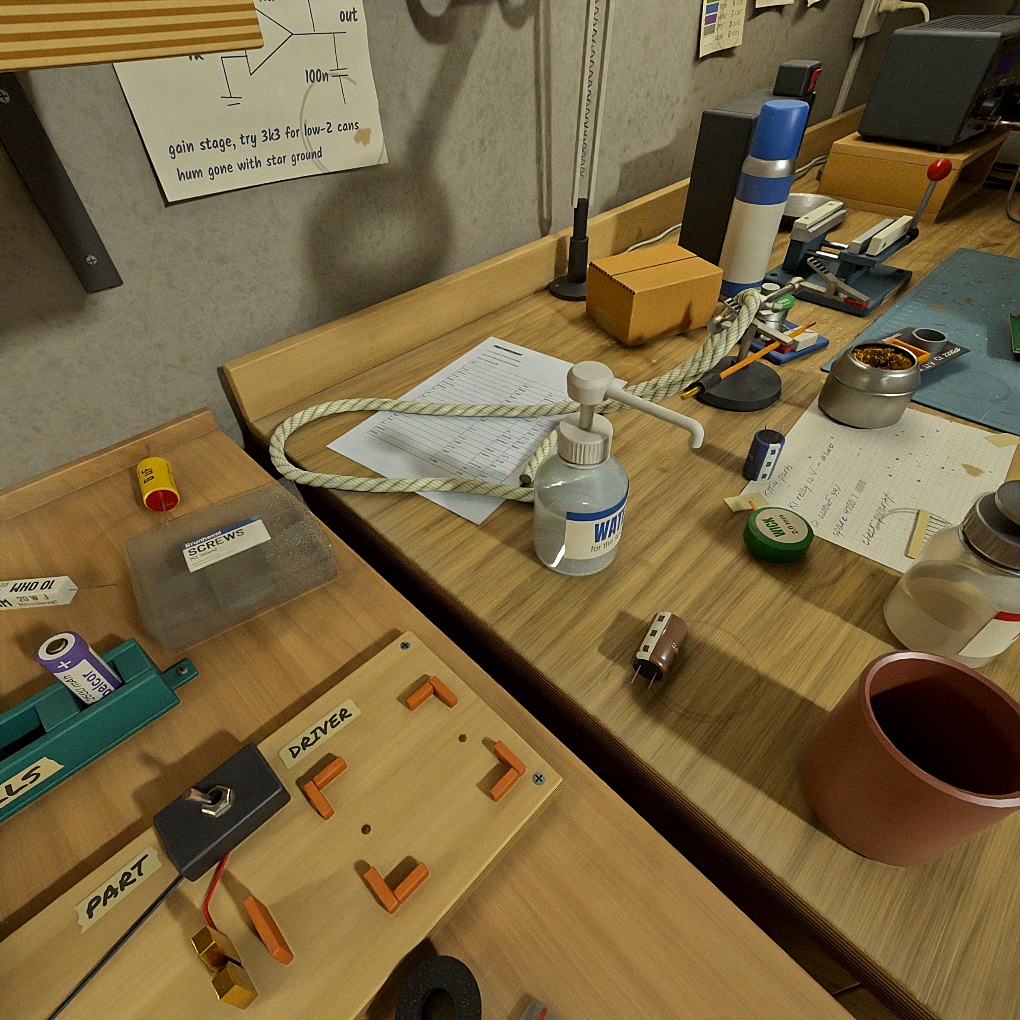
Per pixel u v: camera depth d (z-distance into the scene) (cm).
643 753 30.6
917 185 82.9
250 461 48.9
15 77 34.6
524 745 29.8
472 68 54.5
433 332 62.8
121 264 42.6
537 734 31.4
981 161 91.3
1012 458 47.0
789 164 58.2
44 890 27.0
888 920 25.5
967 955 24.7
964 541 30.6
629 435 50.4
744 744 30.9
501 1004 23.7
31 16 15.2
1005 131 87.2
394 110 51.2
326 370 55.6
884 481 45.3
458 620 39.9
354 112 48.5
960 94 76.6
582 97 57.1
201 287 47.0
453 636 46.2
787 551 38.6
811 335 58.2
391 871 26.0
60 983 23.7
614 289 60.0
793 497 44.2
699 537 41.6
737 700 32.6
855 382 48.1
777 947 24.9
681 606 37.3
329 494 46.6
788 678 33.6
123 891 25.7
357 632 36.4
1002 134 86.2
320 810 27.2
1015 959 24.6
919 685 26.8
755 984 24.0
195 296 47.0
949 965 24.4
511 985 24.1
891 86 81.3
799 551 38.7
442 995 23.9
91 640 36.5
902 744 29.6
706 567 39.6
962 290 68.0
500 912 25.8
